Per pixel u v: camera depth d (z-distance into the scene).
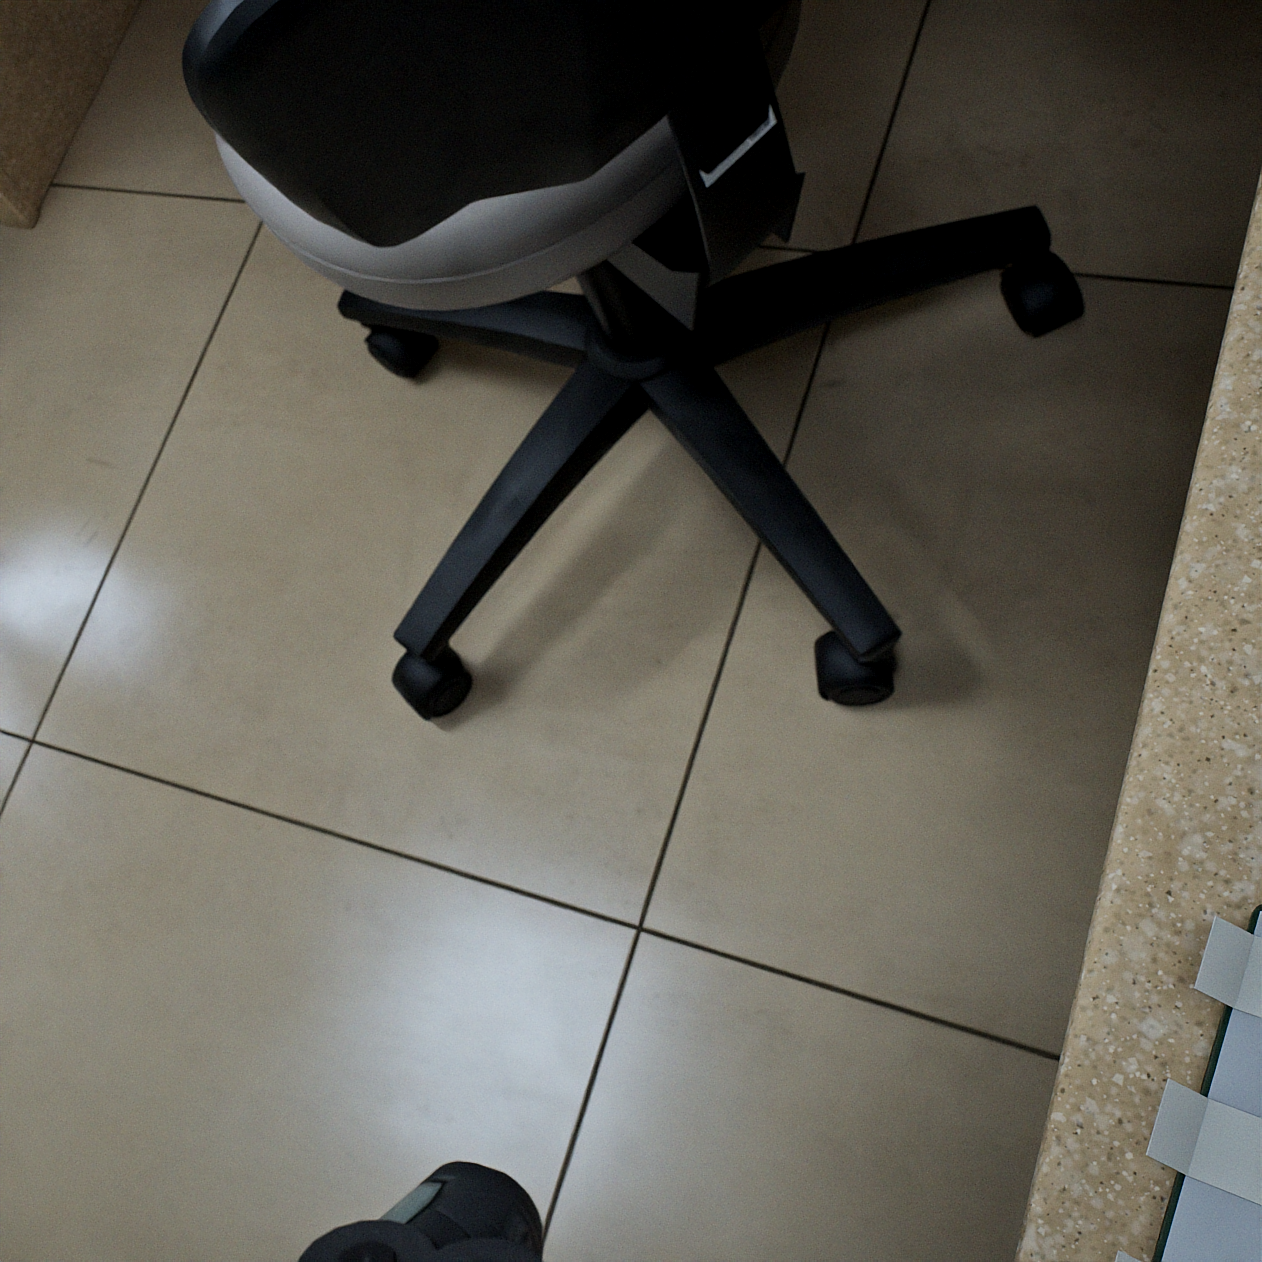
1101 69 1.501
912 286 1.365
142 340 1.824
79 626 1.684
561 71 0.799
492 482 1.564
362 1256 0.223
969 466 1.386
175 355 1.795
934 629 1.337
